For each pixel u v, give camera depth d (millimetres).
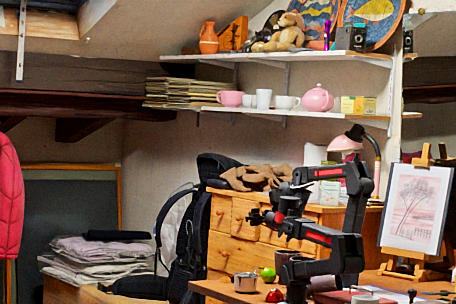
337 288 3105
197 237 4383
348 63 4147
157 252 4588
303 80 4410
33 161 5607
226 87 4786
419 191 3597
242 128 4816
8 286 5428
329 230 2744
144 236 5266
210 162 4534
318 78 4318
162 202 5473
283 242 3820
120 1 4354
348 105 3890
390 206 3678
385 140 3941
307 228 2823
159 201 5503
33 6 4602
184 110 4791
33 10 4596
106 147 5852
